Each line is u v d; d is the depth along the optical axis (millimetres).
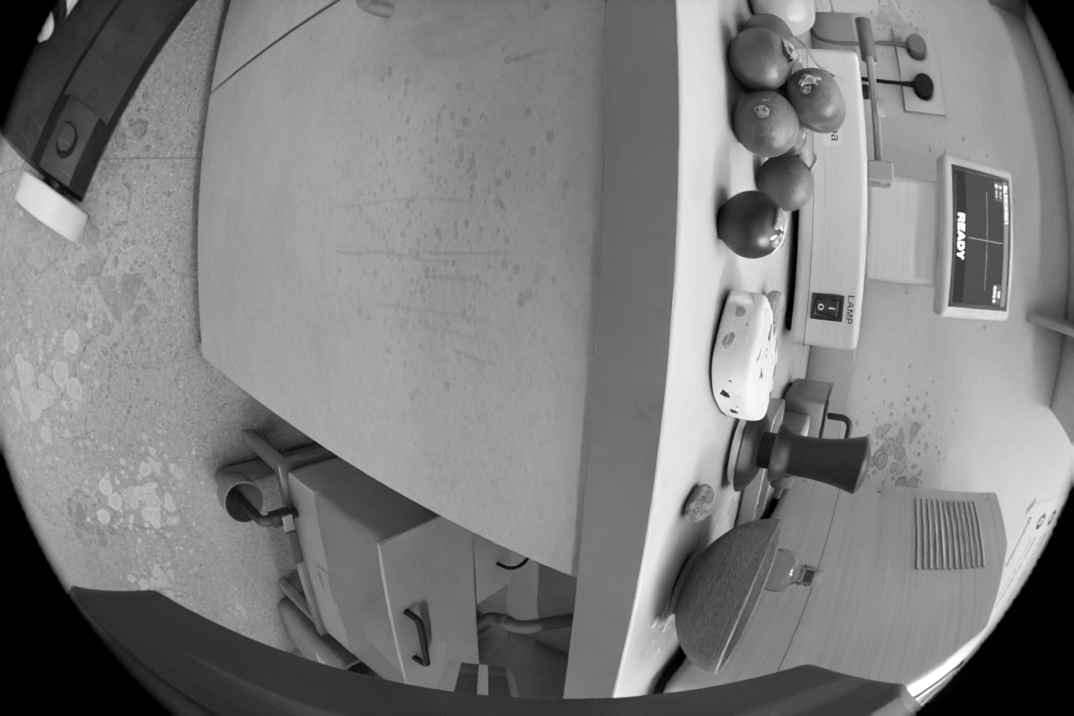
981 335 564
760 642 337
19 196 336
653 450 228
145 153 666
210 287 664
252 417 909
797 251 463
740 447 327
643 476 232
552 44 280
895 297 665
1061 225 422
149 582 636
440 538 698
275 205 497
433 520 685
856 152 410
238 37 601
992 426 540
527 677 998
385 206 377
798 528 529
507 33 299
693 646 243
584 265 279
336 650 796
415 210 357
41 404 476
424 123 347
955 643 200
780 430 332
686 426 250
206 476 811
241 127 567
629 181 227
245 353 582
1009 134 488
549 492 304
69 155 401
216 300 647
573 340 287
